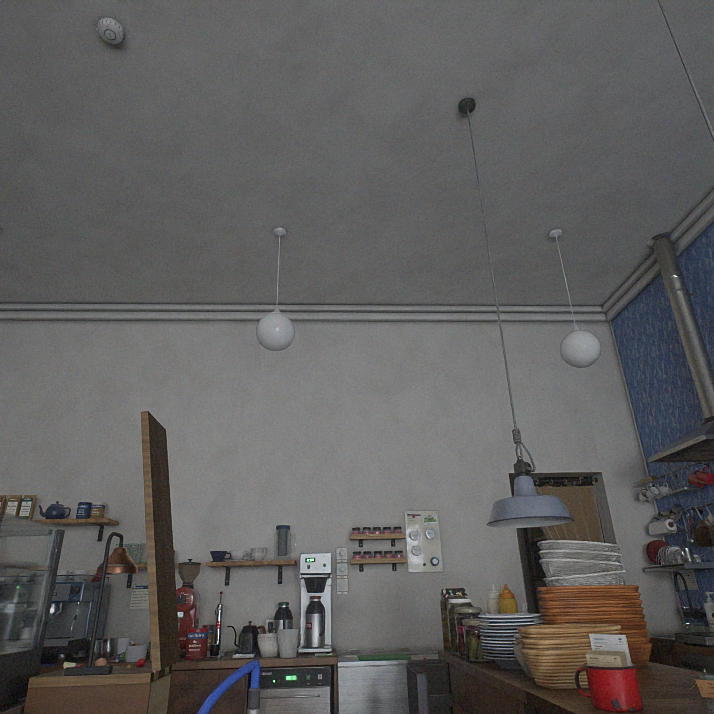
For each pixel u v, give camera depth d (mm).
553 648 1434
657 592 4038
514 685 1502
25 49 2524
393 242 3972
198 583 3894
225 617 3814
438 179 3382
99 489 4125
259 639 3343
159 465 2417
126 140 3035
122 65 2611
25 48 2519
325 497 4192
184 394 4473
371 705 3222
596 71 2707
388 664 3315
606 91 2817
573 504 4393
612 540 4229
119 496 4112
